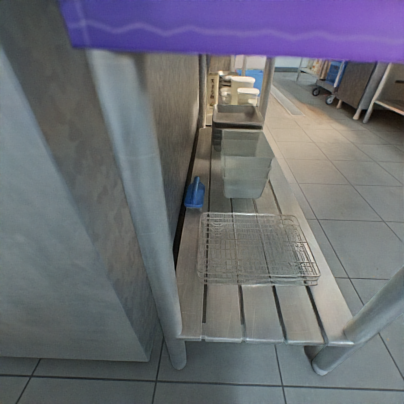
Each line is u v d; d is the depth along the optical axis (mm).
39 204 191
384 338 594
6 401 479
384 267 777
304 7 103
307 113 2274
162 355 552
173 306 335
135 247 350
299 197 1099
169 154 604
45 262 244
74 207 193
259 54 115
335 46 112
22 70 134
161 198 211
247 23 107
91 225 218
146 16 106
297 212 693
